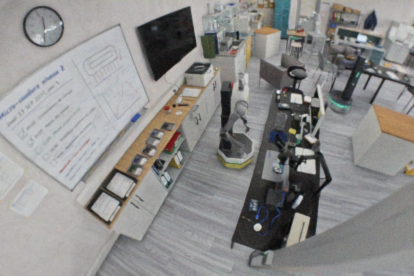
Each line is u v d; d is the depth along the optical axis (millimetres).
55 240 1183
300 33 4333
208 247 1788
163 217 2113
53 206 1168
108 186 1625
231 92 1845
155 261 1730
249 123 3059
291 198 1259
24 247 898
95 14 1153
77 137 1315
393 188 1699
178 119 2187
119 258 1770
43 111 994
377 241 176
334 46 3623
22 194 910
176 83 2549
